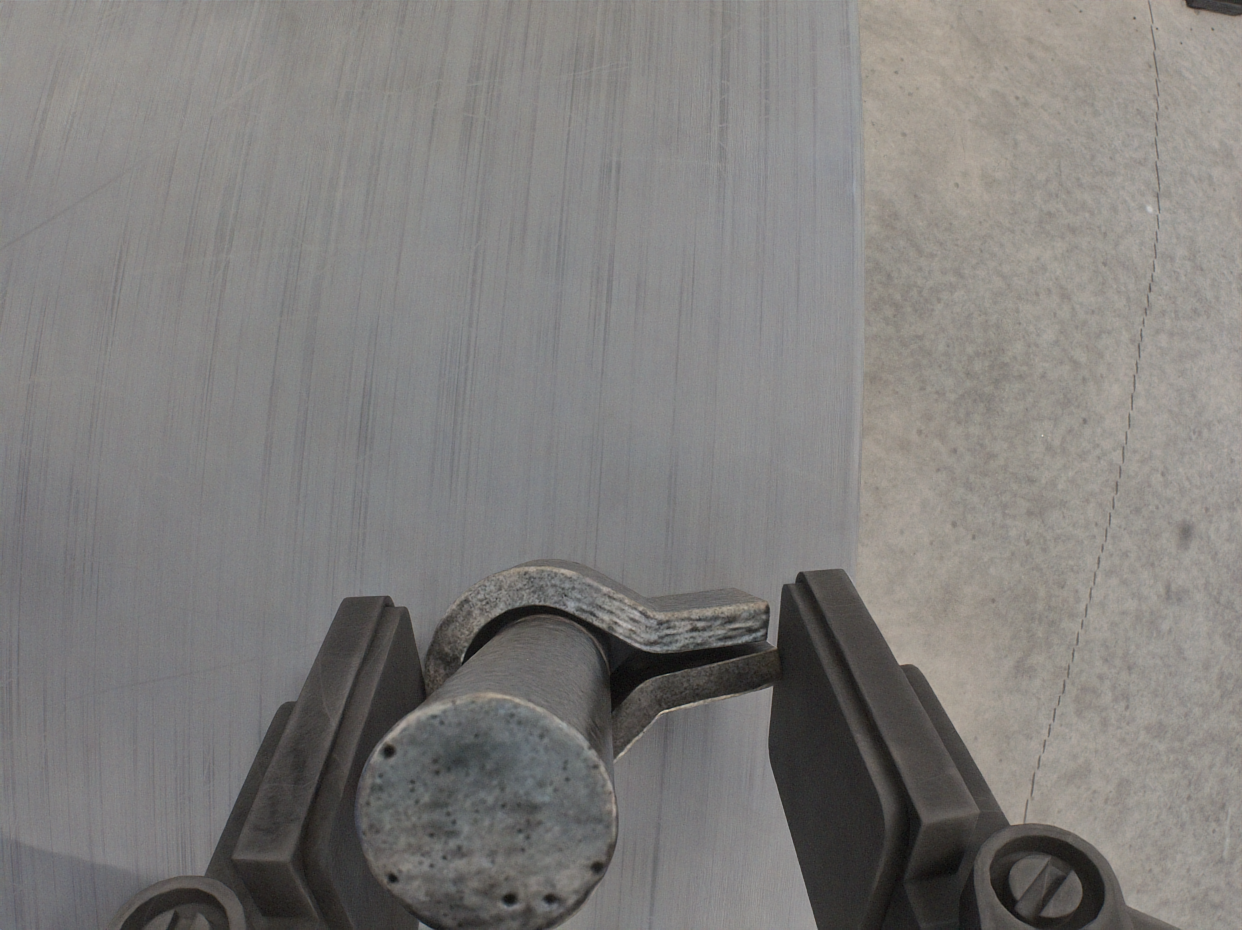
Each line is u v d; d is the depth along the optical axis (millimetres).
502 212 120
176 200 119
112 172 119
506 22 122
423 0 122
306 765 62
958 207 1058
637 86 122
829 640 77
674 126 121
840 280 120
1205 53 1096
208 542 115
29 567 114
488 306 119
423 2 122
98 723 113
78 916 110
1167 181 1074
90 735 112
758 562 117
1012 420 1039
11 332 117
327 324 118
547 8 122
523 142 121
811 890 79
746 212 121
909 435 1033
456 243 119
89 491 115
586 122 121
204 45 121
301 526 116
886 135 1063
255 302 118
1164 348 1054
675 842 114
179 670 114
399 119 120
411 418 117
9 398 116
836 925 69
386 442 117
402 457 117
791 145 122
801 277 120
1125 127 1078
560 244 120
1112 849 1001
